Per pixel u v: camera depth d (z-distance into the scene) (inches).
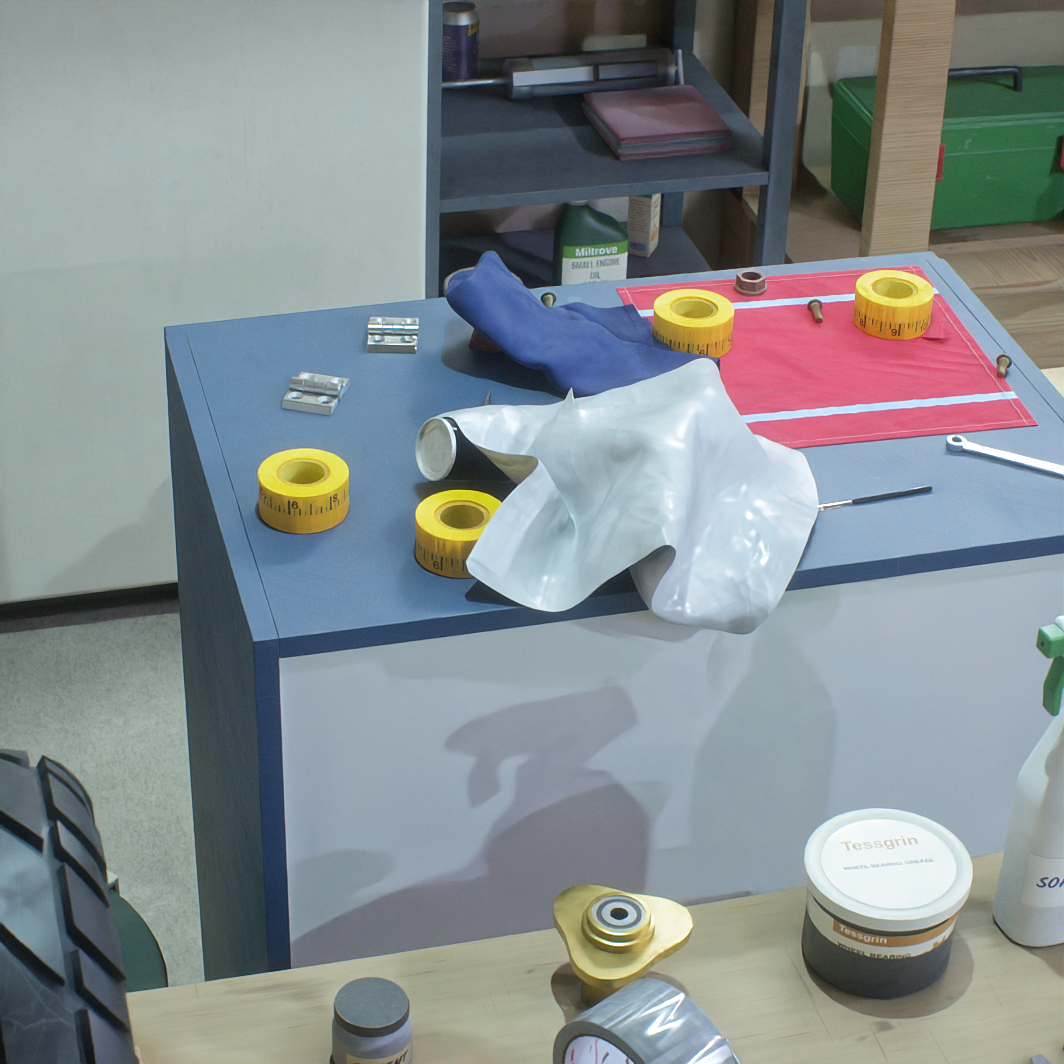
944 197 148.87
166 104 112.68
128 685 124.14
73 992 47.36
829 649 72.72
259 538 70.60
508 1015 64.25
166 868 112.65
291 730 69.02
